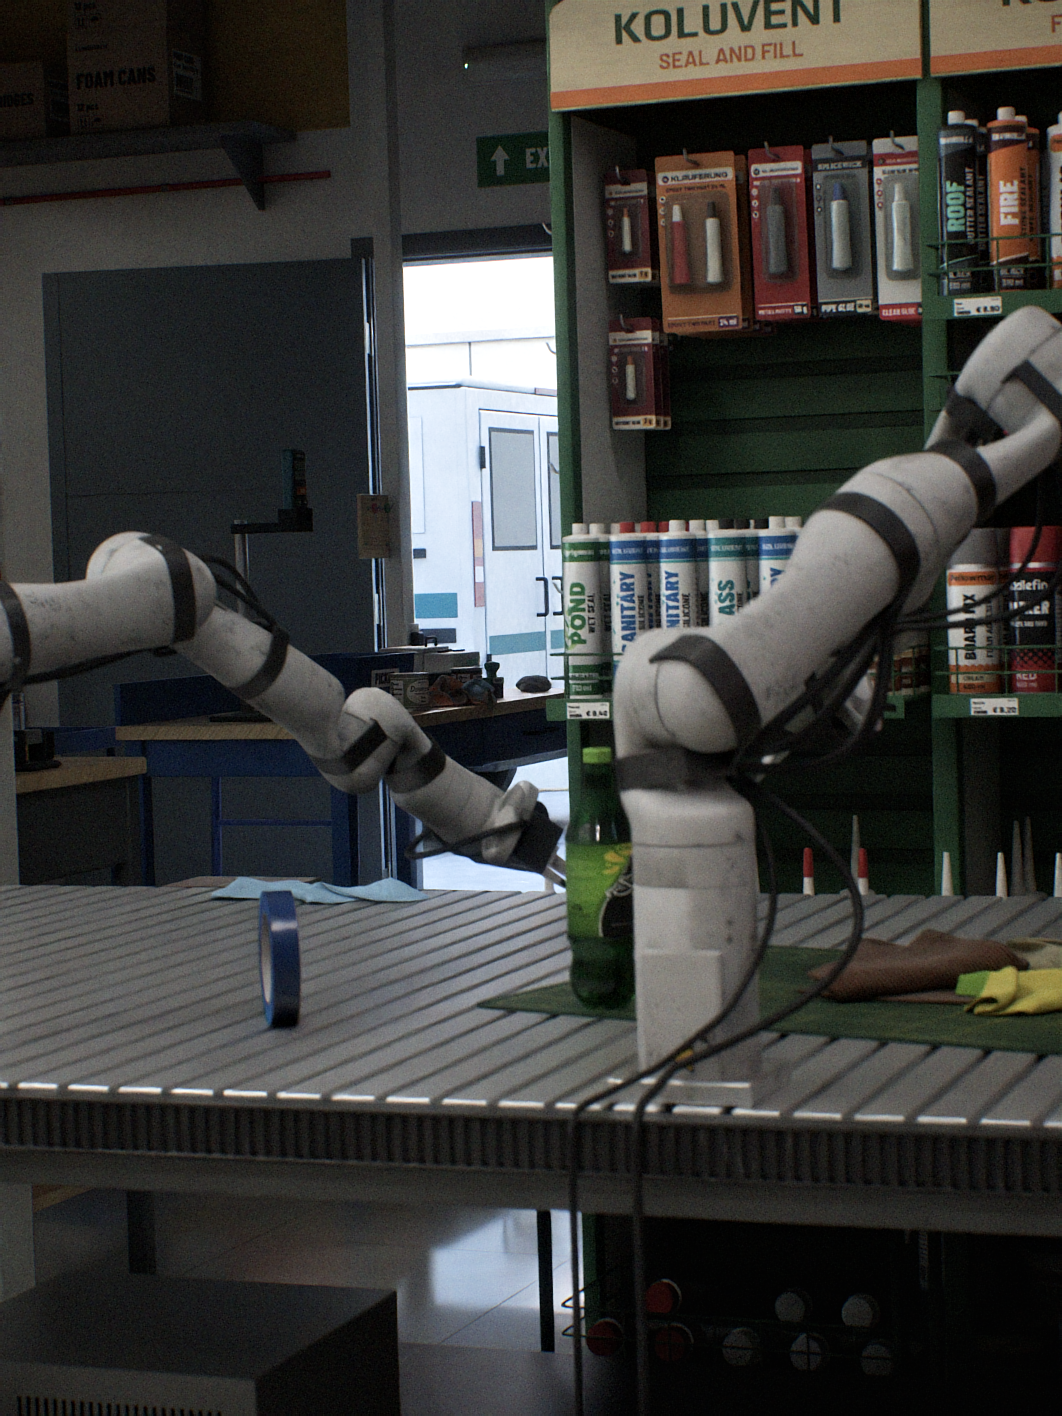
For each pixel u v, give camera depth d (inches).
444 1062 92.69
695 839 84.12
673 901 84.37
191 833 350.12
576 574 149.85
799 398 161.10
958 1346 146.08
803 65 147.78
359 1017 102.40
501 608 466.83
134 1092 89.71
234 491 346.87
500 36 338.52
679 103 162.90
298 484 246.70
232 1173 89.24
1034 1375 143.17
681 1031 84.50
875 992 101.67
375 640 345.39
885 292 151.12
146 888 145.87
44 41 360.81
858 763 161.08
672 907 84.39
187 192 354.74
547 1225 148.54
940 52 145.16
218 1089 89.26
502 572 467.36
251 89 350.73
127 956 120.43
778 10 148.07
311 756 113.40
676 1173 82.69
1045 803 157.60
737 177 155.24
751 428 162.47
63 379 349.67
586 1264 156.66
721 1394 130.52
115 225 358.67
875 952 106.43
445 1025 100.06
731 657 83.70
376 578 347.83
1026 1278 159.29
